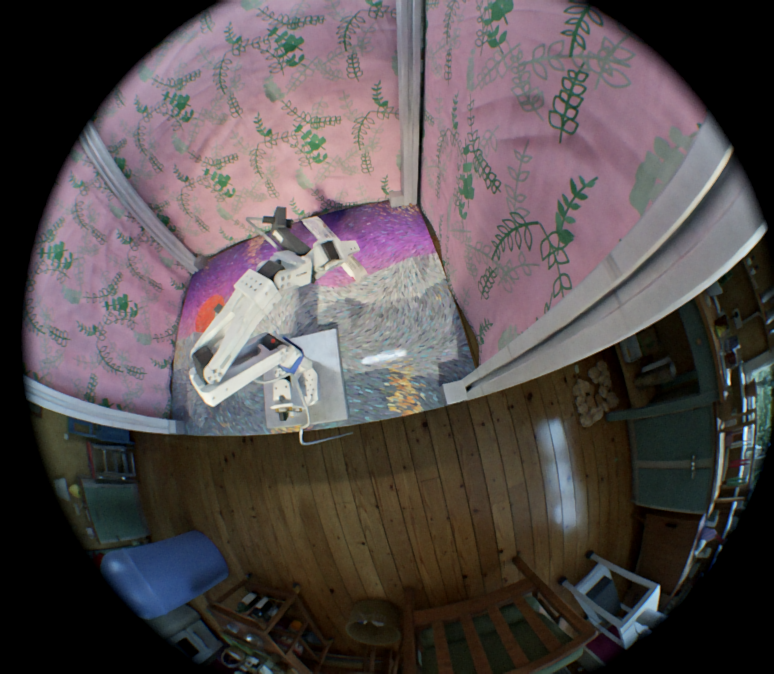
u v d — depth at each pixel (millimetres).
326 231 334
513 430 1022
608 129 55
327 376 404
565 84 55
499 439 1010
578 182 110
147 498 694
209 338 193
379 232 549
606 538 658
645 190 53
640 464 729
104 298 173
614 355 1135
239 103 193
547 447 974
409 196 566
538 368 157
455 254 403
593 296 90
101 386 148
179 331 468
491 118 153
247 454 980
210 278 529
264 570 691
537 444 986
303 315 469
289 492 918
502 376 227
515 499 887
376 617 503
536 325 152
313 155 402
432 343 442
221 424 381
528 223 193
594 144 74
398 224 559
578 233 133
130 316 274
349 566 765
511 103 114
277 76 175
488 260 301
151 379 338
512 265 251
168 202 303
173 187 277
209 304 494
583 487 856
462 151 251
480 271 335
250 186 419
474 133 198
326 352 421
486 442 1009
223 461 950
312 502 905
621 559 508
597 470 881
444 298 476
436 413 1070
